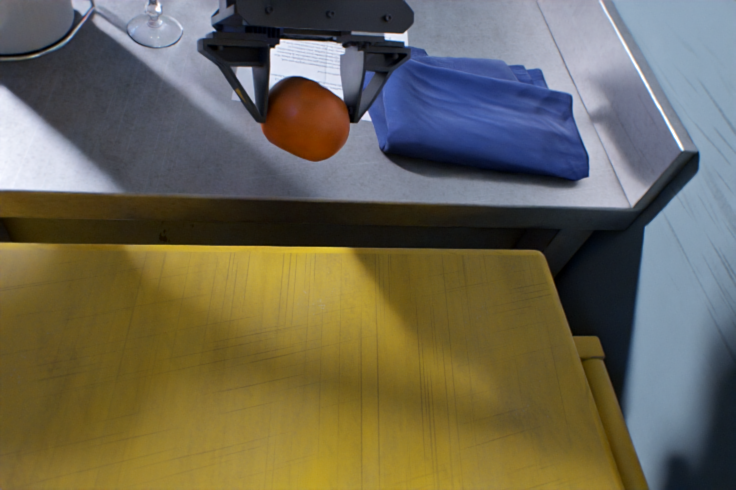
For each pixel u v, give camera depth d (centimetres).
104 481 34.0
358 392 39.7
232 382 38.5
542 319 45.7
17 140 49.8
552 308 46.4
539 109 62.2
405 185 54.9
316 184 53.0
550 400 42.0
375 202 53.3
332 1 37.7
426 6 71.5
